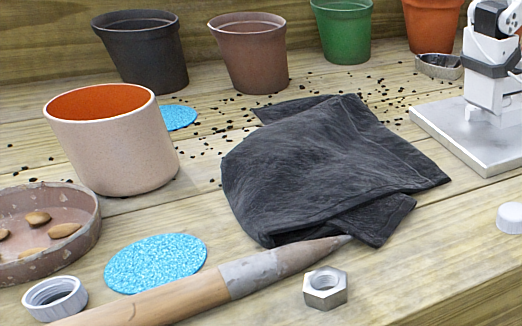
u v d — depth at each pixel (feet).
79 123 1.250
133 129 1.328
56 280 1.097
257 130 1.586
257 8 2.299
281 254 1.188
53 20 1.909
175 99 1.950
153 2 2.059
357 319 1.144
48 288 1.094
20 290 1.130
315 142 1.589
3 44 1.865
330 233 1.342
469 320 1.533
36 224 1.268
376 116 1.901
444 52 2.566
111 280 1.166
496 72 1.624
